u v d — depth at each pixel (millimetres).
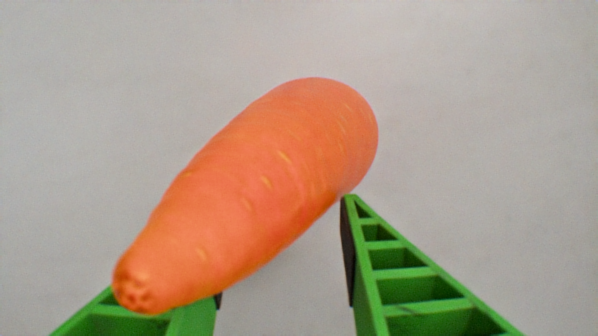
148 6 212
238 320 223
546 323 200
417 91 199
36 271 241
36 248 239
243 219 70
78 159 227
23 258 241
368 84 202
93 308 78
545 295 199
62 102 225
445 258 205
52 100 226
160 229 61
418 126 200
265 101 122
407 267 99
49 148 229
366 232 110
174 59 213
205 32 210
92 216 229
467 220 202
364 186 207
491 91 194
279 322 220
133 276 53
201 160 80
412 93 199
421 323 77
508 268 201
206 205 67
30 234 238
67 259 235
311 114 117
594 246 193
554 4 183
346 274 112
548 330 201
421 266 92
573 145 190
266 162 84
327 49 202
